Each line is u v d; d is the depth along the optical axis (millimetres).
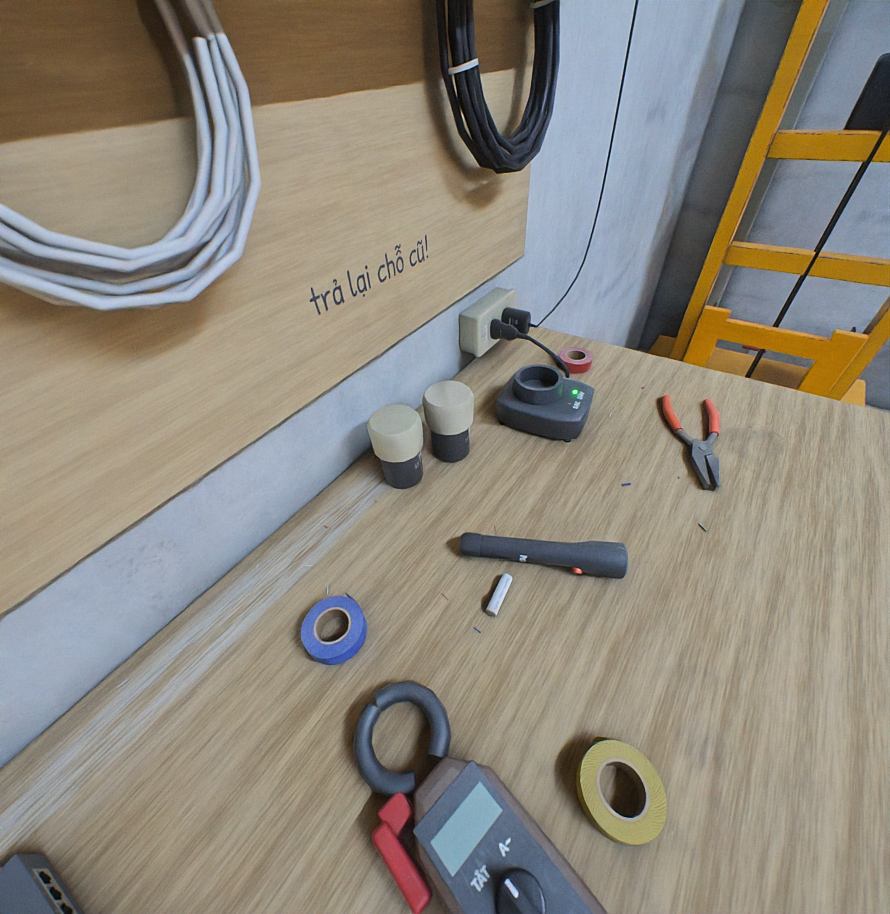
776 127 1096
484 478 505
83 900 265
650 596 384
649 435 540
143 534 348
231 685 353
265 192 308
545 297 872
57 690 338
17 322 226
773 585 384
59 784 310
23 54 194
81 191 227
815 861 256
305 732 324
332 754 312
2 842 288
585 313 1155
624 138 898
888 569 387
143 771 313
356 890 260
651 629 363
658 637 357
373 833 262
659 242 1599
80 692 355
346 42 314
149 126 240
